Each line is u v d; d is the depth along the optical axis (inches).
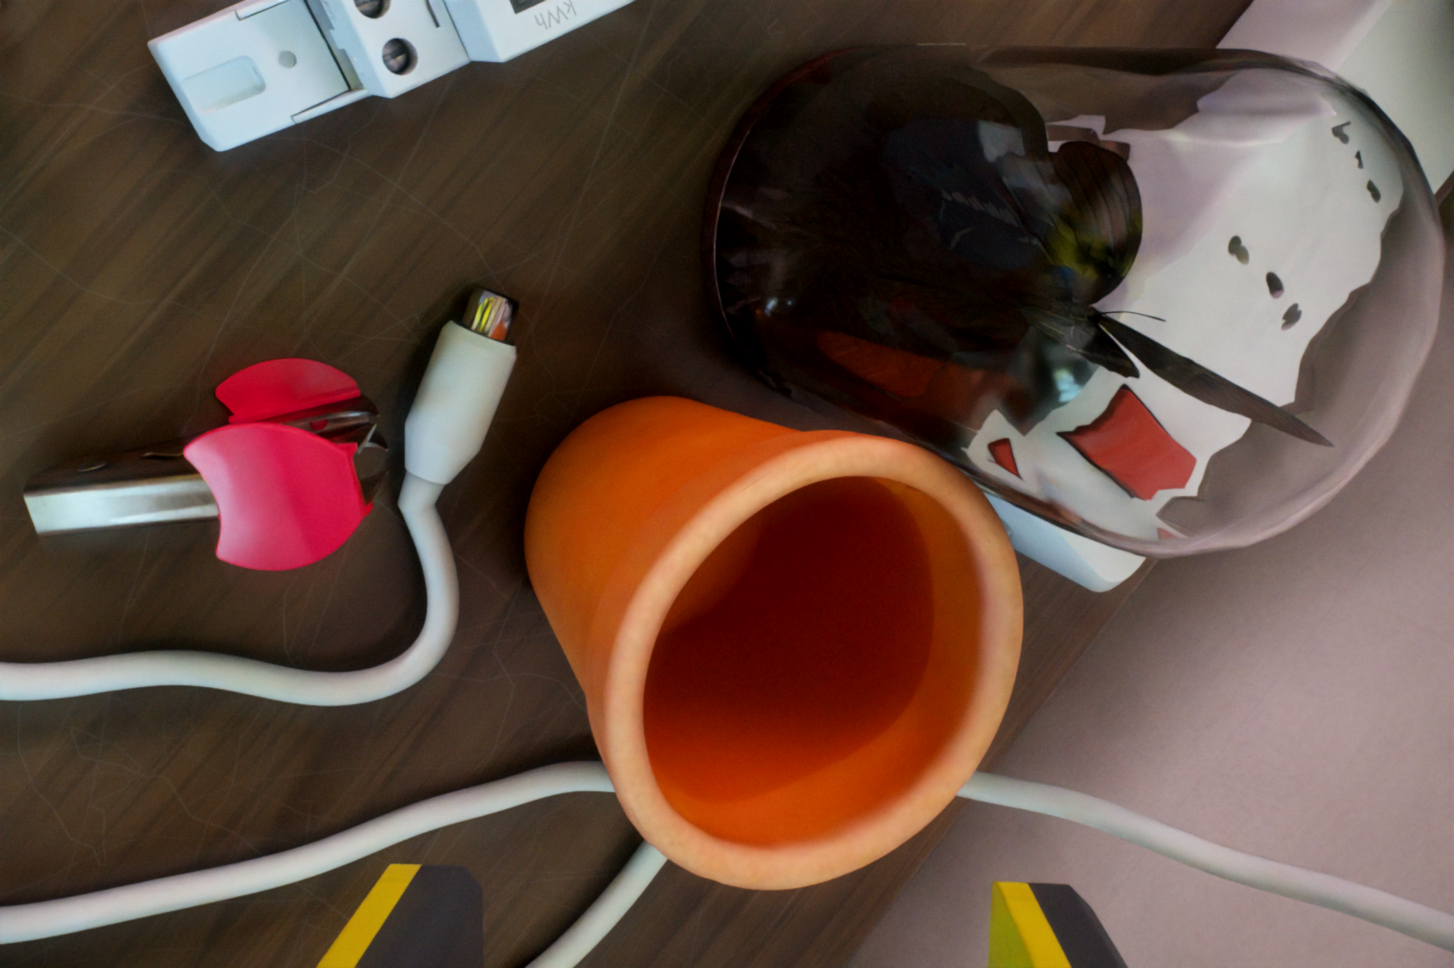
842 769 9.29
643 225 10.28
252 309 9.15
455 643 10.55
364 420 9.54
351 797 10.52
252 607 9.73
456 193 9.56
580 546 8.90
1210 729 15.26
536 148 9.73
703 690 10.20
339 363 9.51
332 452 7.95
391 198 9.36
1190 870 14.40
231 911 10.33
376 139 9.21
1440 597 14.40
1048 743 16.63
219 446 7.96
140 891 9.76
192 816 9.97
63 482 8.35
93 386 8.84
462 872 4.82
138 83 8.47
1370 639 14.64
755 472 7.59
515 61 9.49
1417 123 11.75
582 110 9.81
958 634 9.21
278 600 9.80
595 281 10.23
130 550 9.23
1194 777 15.03
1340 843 13.52
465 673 10.67
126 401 8.95
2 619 8.99
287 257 9.16
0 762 9.24
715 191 10.35
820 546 10.40
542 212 9.88
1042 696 13.81
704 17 10.05
